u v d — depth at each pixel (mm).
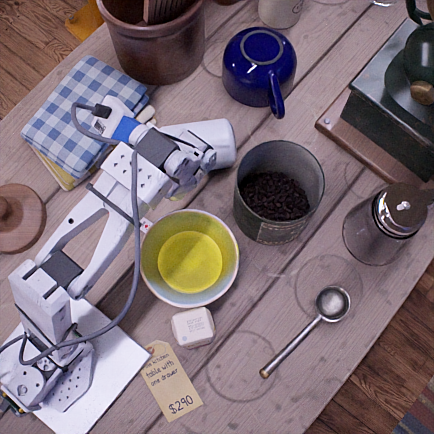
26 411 536
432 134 613
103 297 669
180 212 633
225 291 606
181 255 648
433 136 613
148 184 424
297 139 732
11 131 737
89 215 434
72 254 684
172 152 436
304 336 632
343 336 654
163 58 683
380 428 1338
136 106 701
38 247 687
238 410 628
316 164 609
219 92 753
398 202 562
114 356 632
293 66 696
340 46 779
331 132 716
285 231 616
